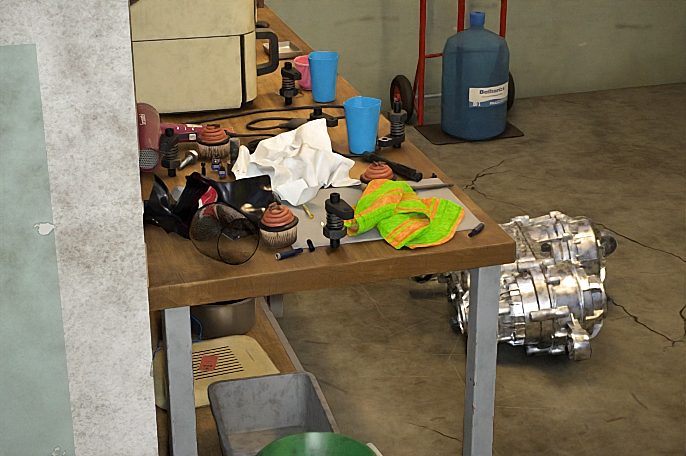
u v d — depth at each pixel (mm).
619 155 5088
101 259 1799
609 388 3432
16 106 1685
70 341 1832
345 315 3825
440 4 5503
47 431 1875
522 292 3496
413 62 5567
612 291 3969
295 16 5338
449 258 2102
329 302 3904
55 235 1767
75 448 1899
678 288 3988
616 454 3143
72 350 1838
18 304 1789
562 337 3474
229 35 2680
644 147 5172
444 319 3800
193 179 2130
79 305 1816
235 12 2662
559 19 5690
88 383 1865
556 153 5111
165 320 2009
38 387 1845
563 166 4976
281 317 3814
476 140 5244
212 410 2783
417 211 2133
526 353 3609
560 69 5785
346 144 2568
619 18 5774
